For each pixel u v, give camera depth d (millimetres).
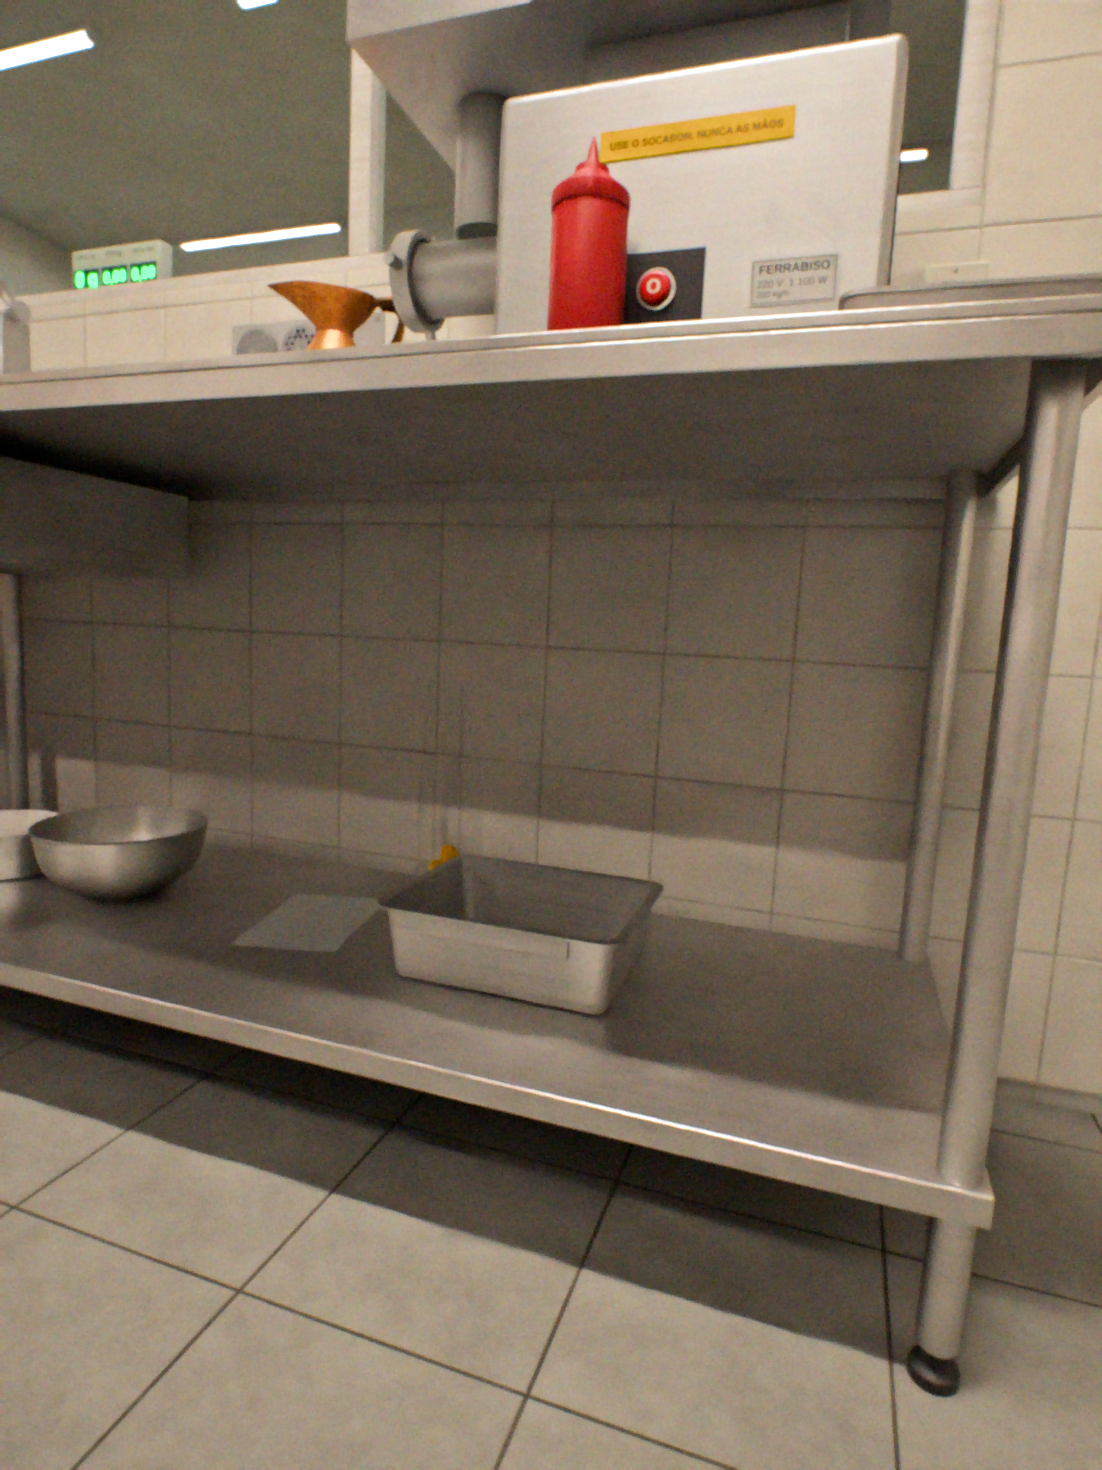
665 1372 726
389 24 900
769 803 1285
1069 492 615
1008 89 1077
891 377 729
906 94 3487
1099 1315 809
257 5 3149
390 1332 754
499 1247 865
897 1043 936
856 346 616
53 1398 672
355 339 1420
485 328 1347
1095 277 575
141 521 1412
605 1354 742
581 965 956
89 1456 627
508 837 1437
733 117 821
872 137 784
